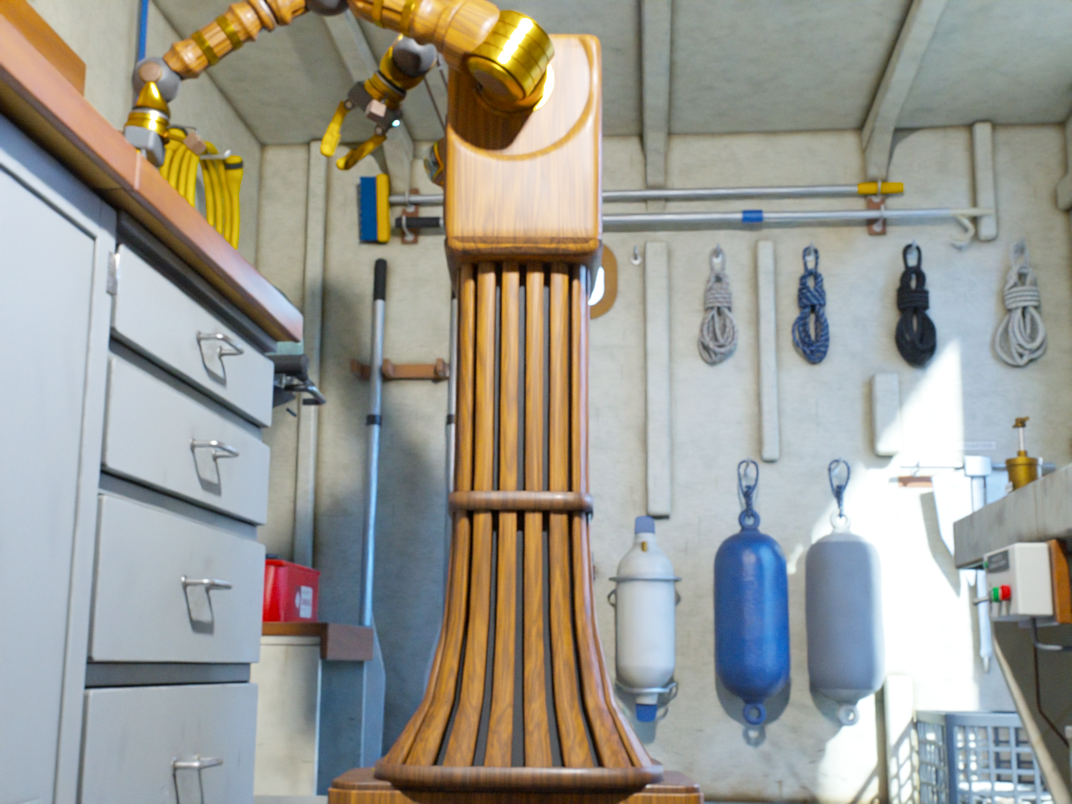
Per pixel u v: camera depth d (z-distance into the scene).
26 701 1.444
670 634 3.800
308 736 2.993
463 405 2.079
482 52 1.996
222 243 1.947
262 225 4.314
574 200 2.079
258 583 2.267
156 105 2.081
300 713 3.004
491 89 2.051
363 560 3.978
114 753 1.662
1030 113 4.069
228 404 2.136
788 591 3.957
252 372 2.242
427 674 3.886
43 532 1.486
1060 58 3.706
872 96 3.954
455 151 2.095
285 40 3.632
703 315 4.131
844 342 4.077
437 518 4.089
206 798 2.000
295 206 4.316
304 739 2.993
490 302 2.093
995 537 2.137
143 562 1.758
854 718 3.743
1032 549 1.843
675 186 4.215
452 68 2.077
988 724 3.426
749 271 4.144
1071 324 4.027
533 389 2.066
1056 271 4.060
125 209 1.701
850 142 4.191
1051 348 4.019
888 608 3.923
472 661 1.984
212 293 2.033
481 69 2.011
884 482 3.990
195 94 3.742
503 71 1.992
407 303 4.223
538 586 2.008
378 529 4.099
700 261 4.164
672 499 4.036
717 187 4.203
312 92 3.958
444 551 3.969
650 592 3.788
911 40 3.482
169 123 2.102
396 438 4.146
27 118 1.421
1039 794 3.386
